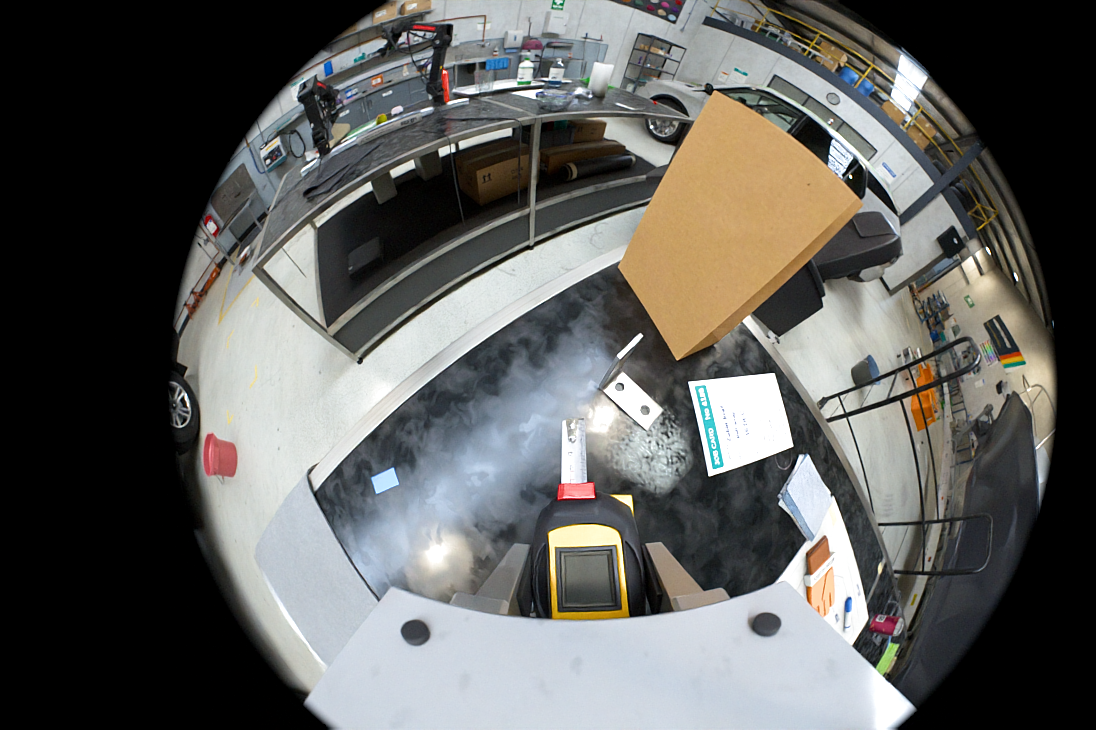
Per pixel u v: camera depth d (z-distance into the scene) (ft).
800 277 3.641
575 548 0.279
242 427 1.646
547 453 1.053
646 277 1.290
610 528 0.303
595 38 6.212
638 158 5.138
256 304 2.306
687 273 1.053
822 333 6.316
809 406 1.521
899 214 7.975
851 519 1.345
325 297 2.303
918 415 7.320
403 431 0.912
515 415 1.068
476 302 4.016
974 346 1.197
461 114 1.965
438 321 3.746
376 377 3.185
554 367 1.176
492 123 1.924
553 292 1.300
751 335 1.558
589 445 1.105
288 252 2.969
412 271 2.894
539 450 1.048
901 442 6.472
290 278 2.898
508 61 5.244
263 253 0.747
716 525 1.116
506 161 3.007
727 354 1.449
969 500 2.586
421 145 1.571
